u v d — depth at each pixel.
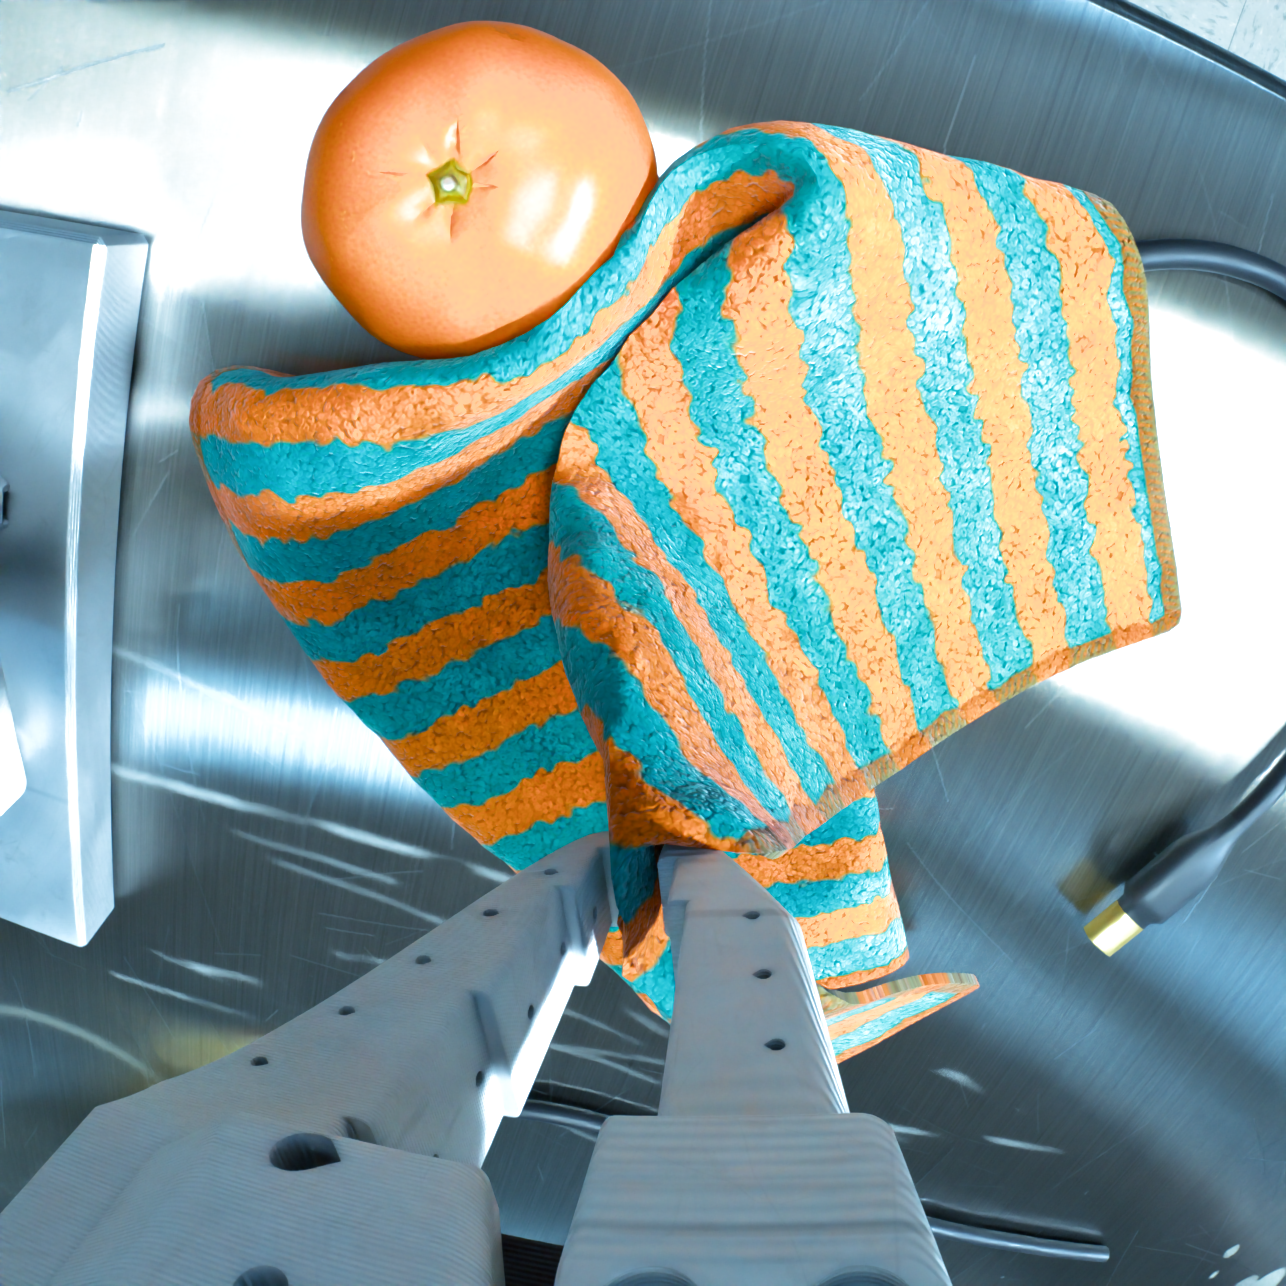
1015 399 0.154
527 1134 0.243
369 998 0.085
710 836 0.109
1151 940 0.210
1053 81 0.138
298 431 0.135
